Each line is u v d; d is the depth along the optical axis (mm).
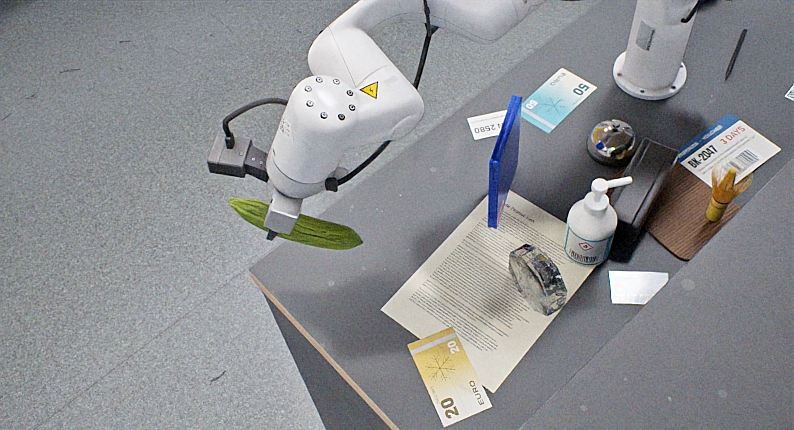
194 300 2200
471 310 1139
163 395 2041
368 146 2476
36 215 2424
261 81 2684
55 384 2085
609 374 817
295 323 1173
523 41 2693
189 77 2724
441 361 1095
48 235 2375
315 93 767
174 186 2446
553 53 1430
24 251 2347
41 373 2107
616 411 793
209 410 2007
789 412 779
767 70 1364
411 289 1168
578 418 792
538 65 1416
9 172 2536
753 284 863
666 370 814
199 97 2663
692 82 1362
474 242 1206
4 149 2597
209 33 2849
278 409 1993
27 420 2032
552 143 1309
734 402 789
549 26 2725
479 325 1124
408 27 2781
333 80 784
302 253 1222
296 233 946
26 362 2130
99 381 2079
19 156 2573
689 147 1274
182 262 2278
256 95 2647
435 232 1224
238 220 2349
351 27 826
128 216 2392
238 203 981
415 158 1314
